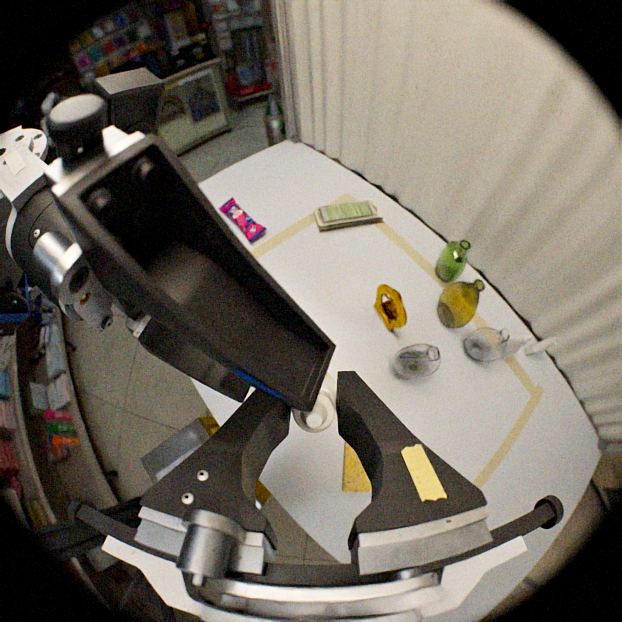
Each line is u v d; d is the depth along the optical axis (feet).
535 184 1.019
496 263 1.734
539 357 1.582
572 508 0.919
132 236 0.180
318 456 1.437
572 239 0.985
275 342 0.262
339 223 2.115
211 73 5.034
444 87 1.072
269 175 2.518
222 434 0.264
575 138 0.605
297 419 0.341
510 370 1.569
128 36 3.610
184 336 0.183
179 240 0.209
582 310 1.117
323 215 2.088
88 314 0.262
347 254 2.036
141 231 0.191
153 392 3.870
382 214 2.100
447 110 1.206
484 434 1.398
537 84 0.577
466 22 0.578
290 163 2.599
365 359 1.687
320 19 1.173
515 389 1.503
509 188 1.230
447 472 0.197
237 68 7.115
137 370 4.038
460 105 1.091
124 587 1.668
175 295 0.190
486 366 1.603
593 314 1.046
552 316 1.430
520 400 1.462
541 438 1.300
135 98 0.206
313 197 2.331
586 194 0.746
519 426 1.378
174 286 0.193
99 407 3.705
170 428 3.612
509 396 1.488
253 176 2.529
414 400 1.552
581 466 1.083
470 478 1.276
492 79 0.781
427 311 1.808
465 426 1.442
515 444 1.325
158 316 0.169
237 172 2.586
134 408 3.735
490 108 0.944
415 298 1.856
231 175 2.570
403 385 1.599
